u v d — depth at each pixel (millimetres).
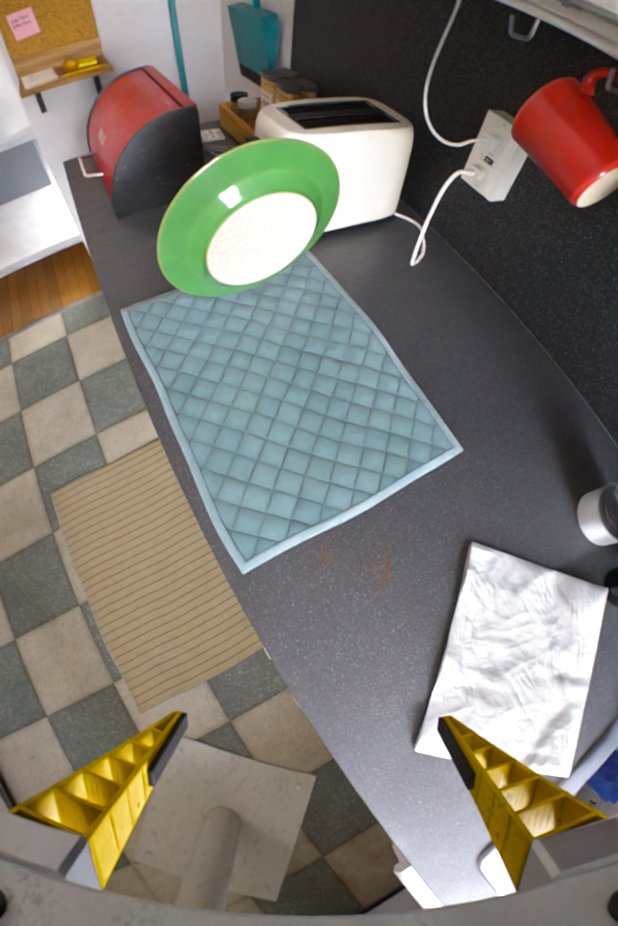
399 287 582
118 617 1120
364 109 475
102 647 1082
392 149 489
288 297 535
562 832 54
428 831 317
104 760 78
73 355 1442
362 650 384
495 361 555
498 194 479
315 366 497
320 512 426
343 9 477
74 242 1440
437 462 470
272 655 369
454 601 416
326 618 391
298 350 503
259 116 440
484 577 427
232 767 1004
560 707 381
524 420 523
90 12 583
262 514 415
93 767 74
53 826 51
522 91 365
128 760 87
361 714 359
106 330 1509
